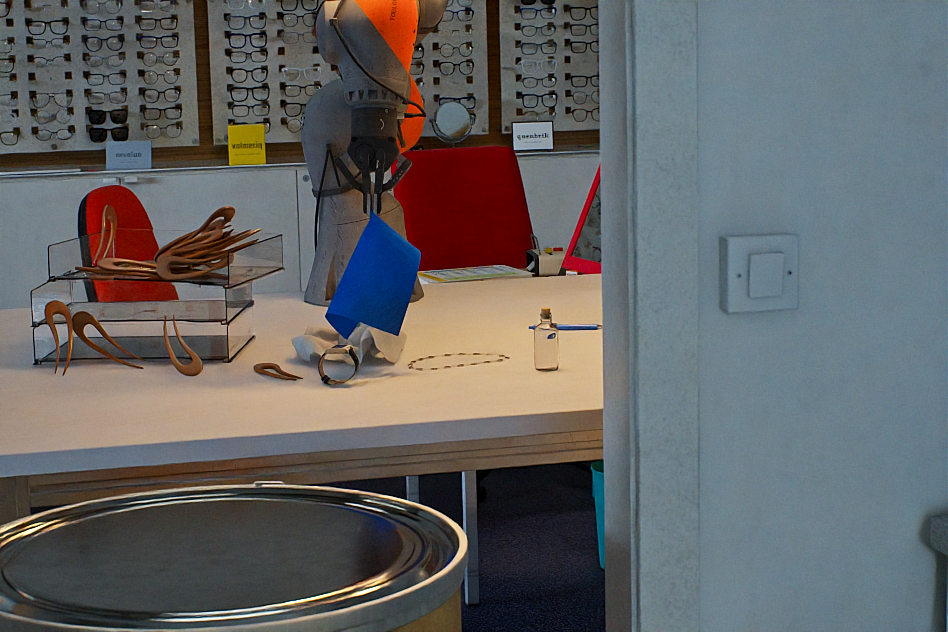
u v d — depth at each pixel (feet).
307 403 9.697
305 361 10.801
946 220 7.513
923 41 7.377
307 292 12.842
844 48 7.307
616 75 7.234
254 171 22.061
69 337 10.685
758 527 7.527
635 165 7.145
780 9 7.224
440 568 7.020
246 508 7.791
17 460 8.783
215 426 9.228
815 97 7.310
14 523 7.630
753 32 7.213
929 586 7.741
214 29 22.238
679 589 7.438
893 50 7.354
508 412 9.386
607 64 7.332
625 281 7.278
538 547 17.657
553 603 16.044
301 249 22.258
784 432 7.491
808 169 7.347
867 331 7.507
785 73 7.267
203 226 11.136
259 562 7.048
